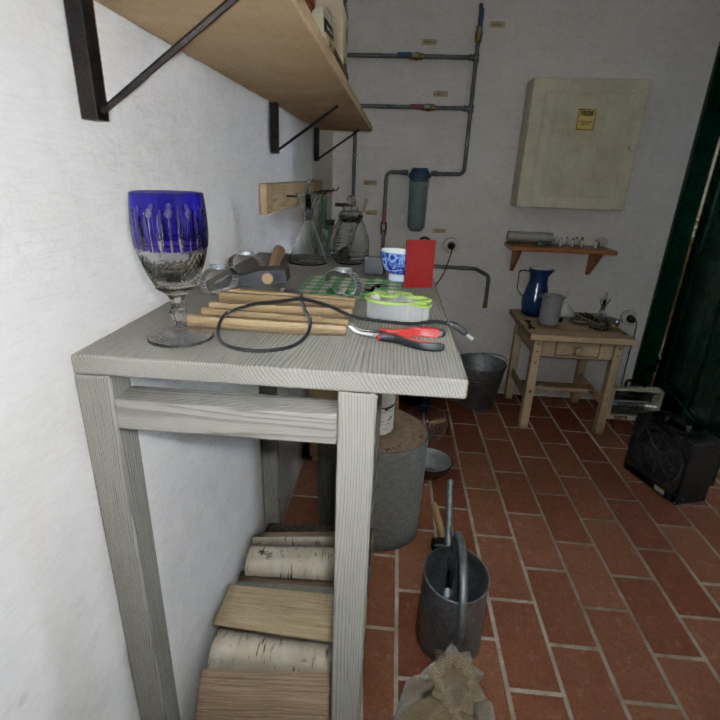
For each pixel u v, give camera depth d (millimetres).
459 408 2862
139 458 645
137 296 708
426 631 1358
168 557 869
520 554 1764
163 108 751
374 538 1727
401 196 2711
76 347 576
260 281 913
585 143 2400
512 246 2568
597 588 1626
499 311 2898
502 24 2384
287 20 607
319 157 2073
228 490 1190
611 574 1688
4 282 464
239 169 1125
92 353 563
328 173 2551
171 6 570
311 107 1408
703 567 1733
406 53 2397
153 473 792
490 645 1414
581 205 2507
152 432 780
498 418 2760
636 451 2256
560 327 2546
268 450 1471
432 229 2761
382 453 1595
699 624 1506
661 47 2364
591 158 2422
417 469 1677
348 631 677
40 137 498
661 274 2717
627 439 2582
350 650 690
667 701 1278
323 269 1102
